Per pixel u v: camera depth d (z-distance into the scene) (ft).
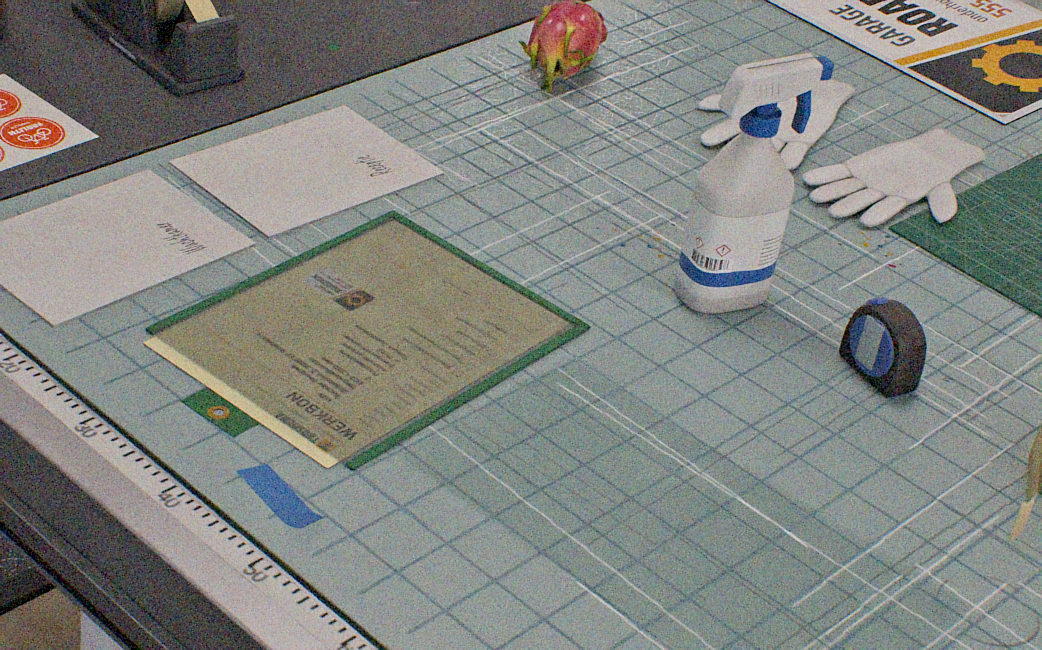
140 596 4.647
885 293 5.845
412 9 6.996
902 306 5.391
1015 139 6.770
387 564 4.579
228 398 5.007
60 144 5.920
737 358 5.465
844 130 6.668
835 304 5.761
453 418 5.070
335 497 4.752
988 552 4.911
